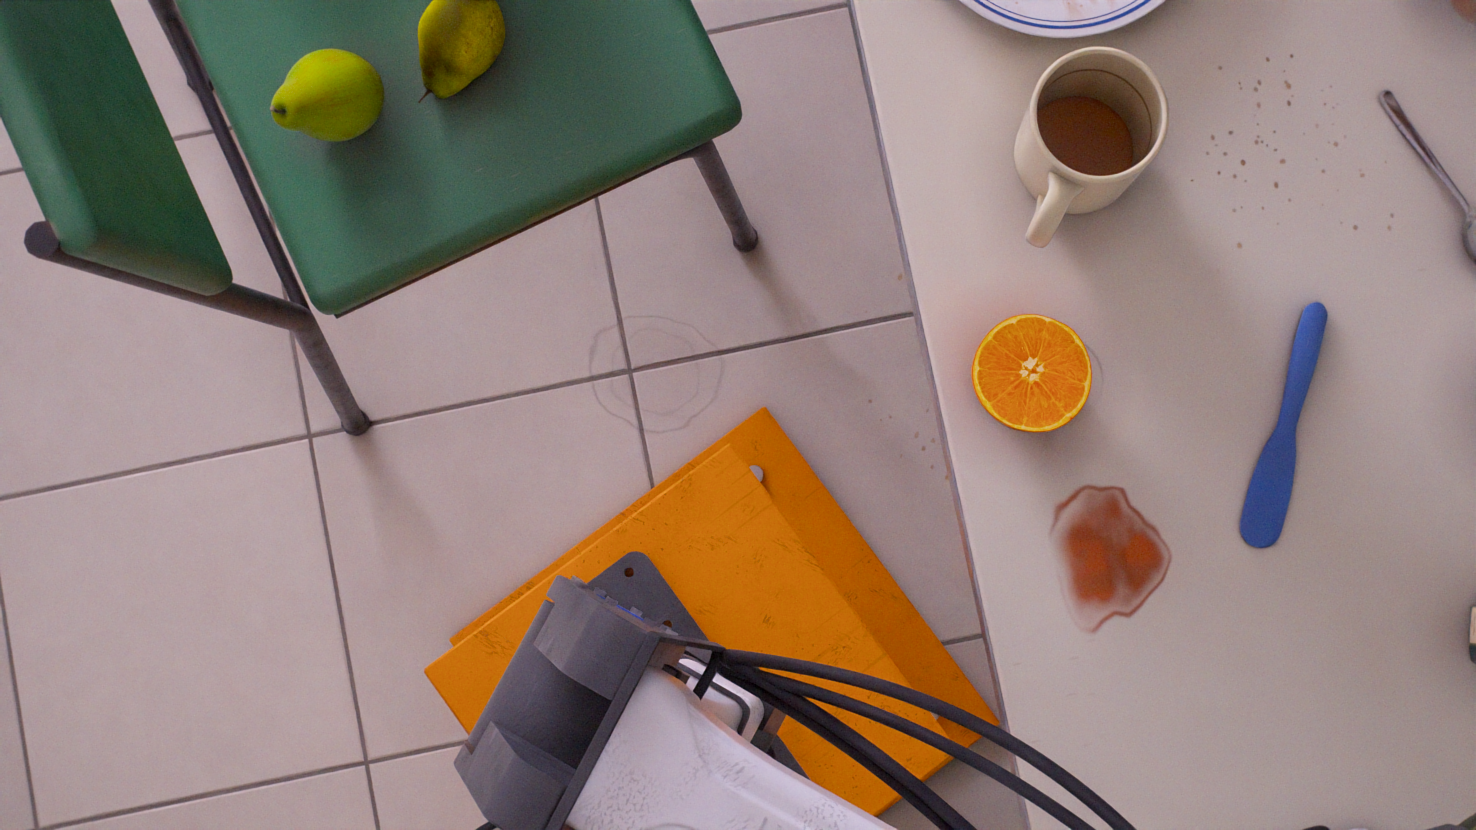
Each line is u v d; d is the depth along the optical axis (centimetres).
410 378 192.5
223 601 189.9
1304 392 115.7
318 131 140.5
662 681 71.6
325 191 146.3
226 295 132.6
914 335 192.9
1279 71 118.9
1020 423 113.1
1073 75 113.1
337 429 191.9
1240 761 113.9
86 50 121.1
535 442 191.7
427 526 190.7
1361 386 116.5
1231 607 115.0
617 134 146.8
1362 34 119.2
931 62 119.1
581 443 191.7
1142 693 114.4
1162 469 116.0
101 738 188.3
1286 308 117.1
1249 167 118.2
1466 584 115.1
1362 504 115.7
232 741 188.3
